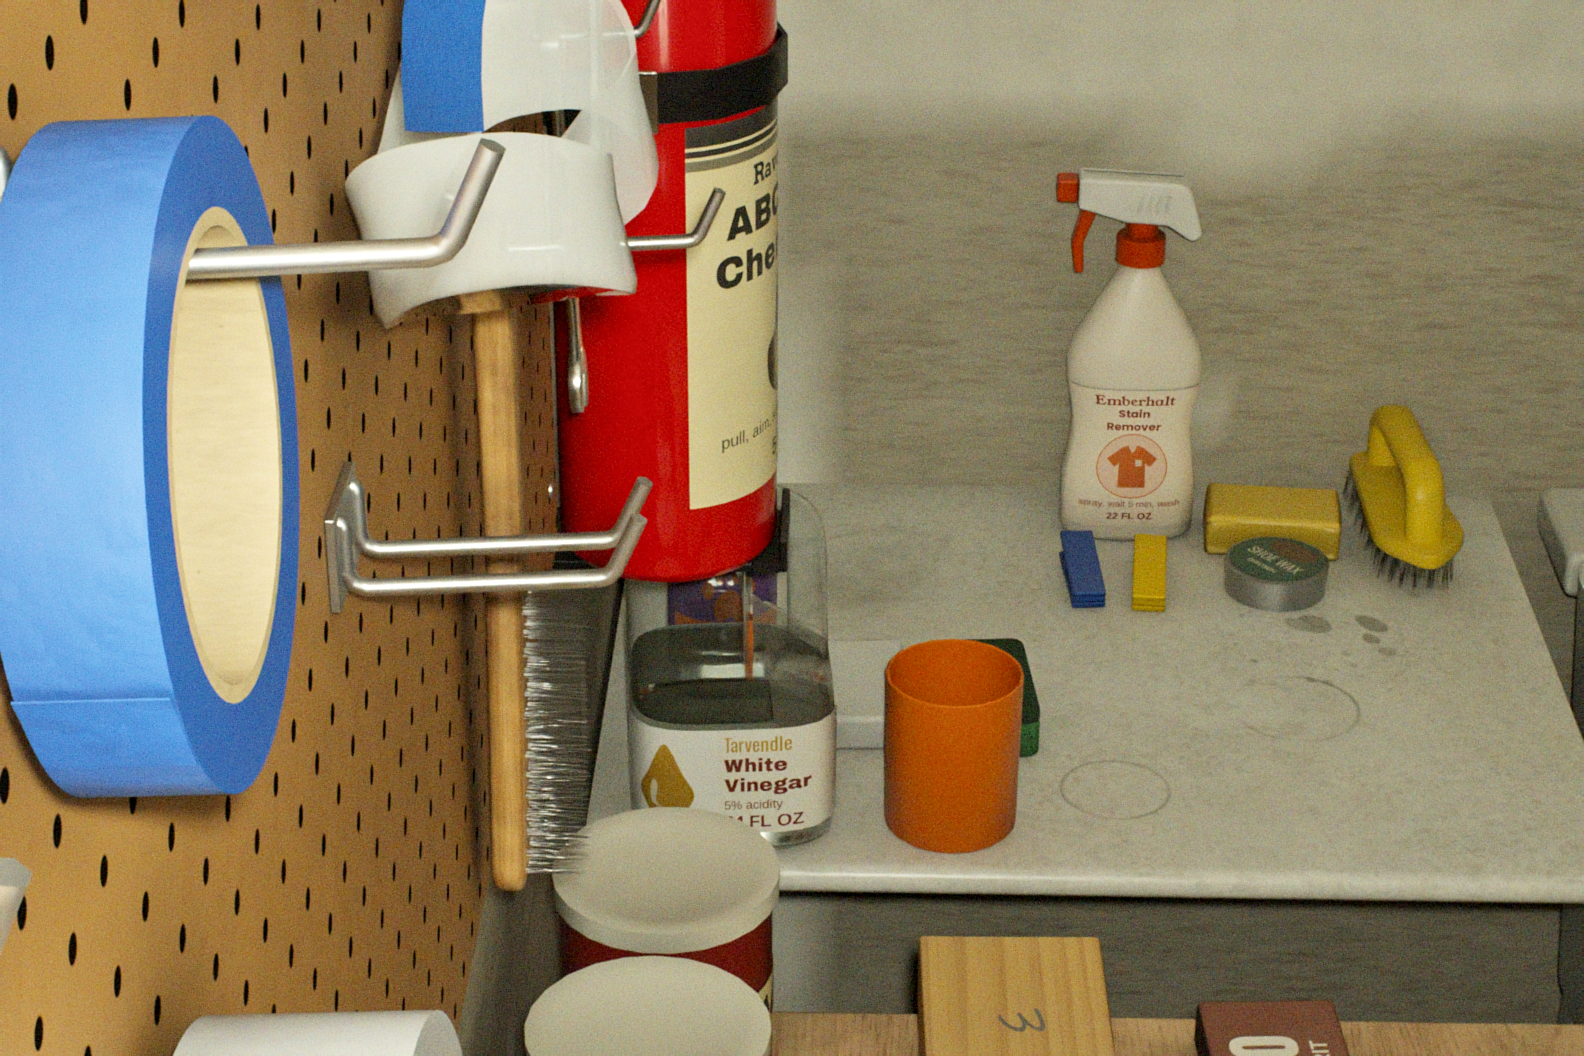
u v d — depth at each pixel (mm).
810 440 2195
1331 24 2044
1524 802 1832
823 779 1768
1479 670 1973
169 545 466
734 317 1462
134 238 462
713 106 1402
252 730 518
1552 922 2369
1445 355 2153
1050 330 2152
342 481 829
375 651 899
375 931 906
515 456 1064
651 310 1447
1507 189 2095
